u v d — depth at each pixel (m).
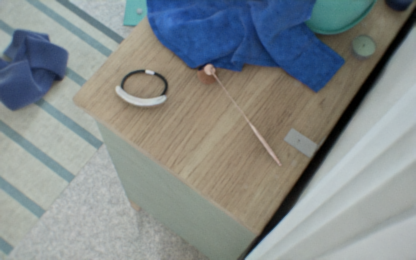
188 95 0.824
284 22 0.788
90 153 1.609
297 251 0.292
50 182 1.572
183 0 0.877
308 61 0.840
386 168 0.179
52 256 1.503
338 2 0.769
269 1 0.794
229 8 0.837
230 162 0.790
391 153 0.175
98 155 1.613
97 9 1.790
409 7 0.901
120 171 1.167
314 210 0.276
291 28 0.824
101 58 1.722
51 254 1.505
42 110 1.649
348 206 0.205
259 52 0.837
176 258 1.518
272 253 0.400
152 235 1.537
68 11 1.776
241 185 0.778
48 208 1.547
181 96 0.823
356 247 0.210
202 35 0.826
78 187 1.576
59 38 1.739
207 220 0.995
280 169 0.790
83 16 1.772
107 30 1.758
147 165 0.933
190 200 0.944
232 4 0.861
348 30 0.879
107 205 1.561
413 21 1.055
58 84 1.682
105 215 1.551
